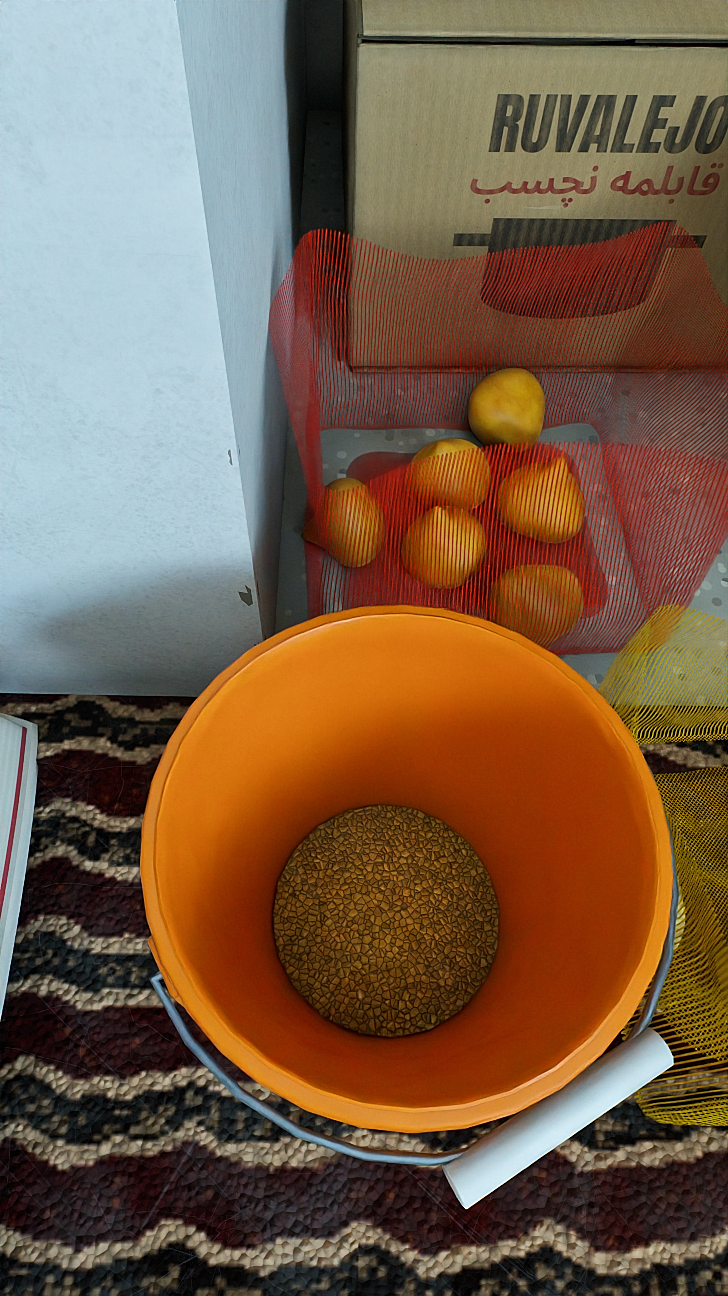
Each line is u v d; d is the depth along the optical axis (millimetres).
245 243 371
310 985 439
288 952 447
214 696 355
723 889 502
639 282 626
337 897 459
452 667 396
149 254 277
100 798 521
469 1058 348
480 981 443
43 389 327
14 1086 445
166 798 335
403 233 588
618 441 668
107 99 236
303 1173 430
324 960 445
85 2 215
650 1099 420
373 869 466
